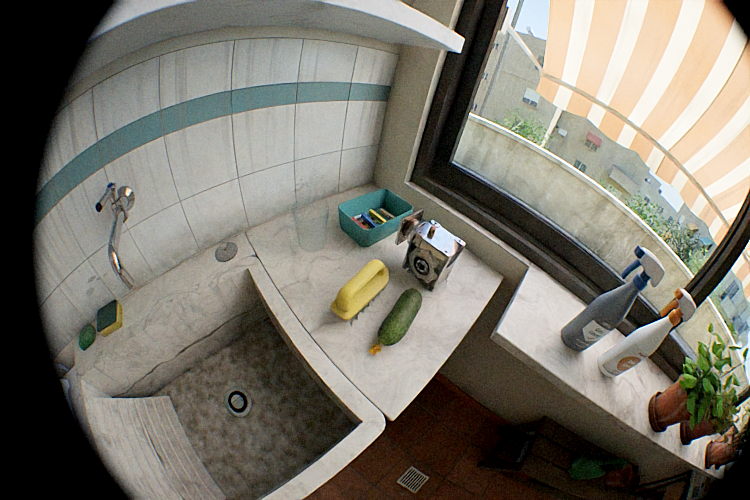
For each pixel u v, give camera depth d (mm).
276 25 242
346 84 482
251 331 516
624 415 256
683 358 296
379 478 658
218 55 200
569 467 475
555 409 687
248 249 459
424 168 702
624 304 290
